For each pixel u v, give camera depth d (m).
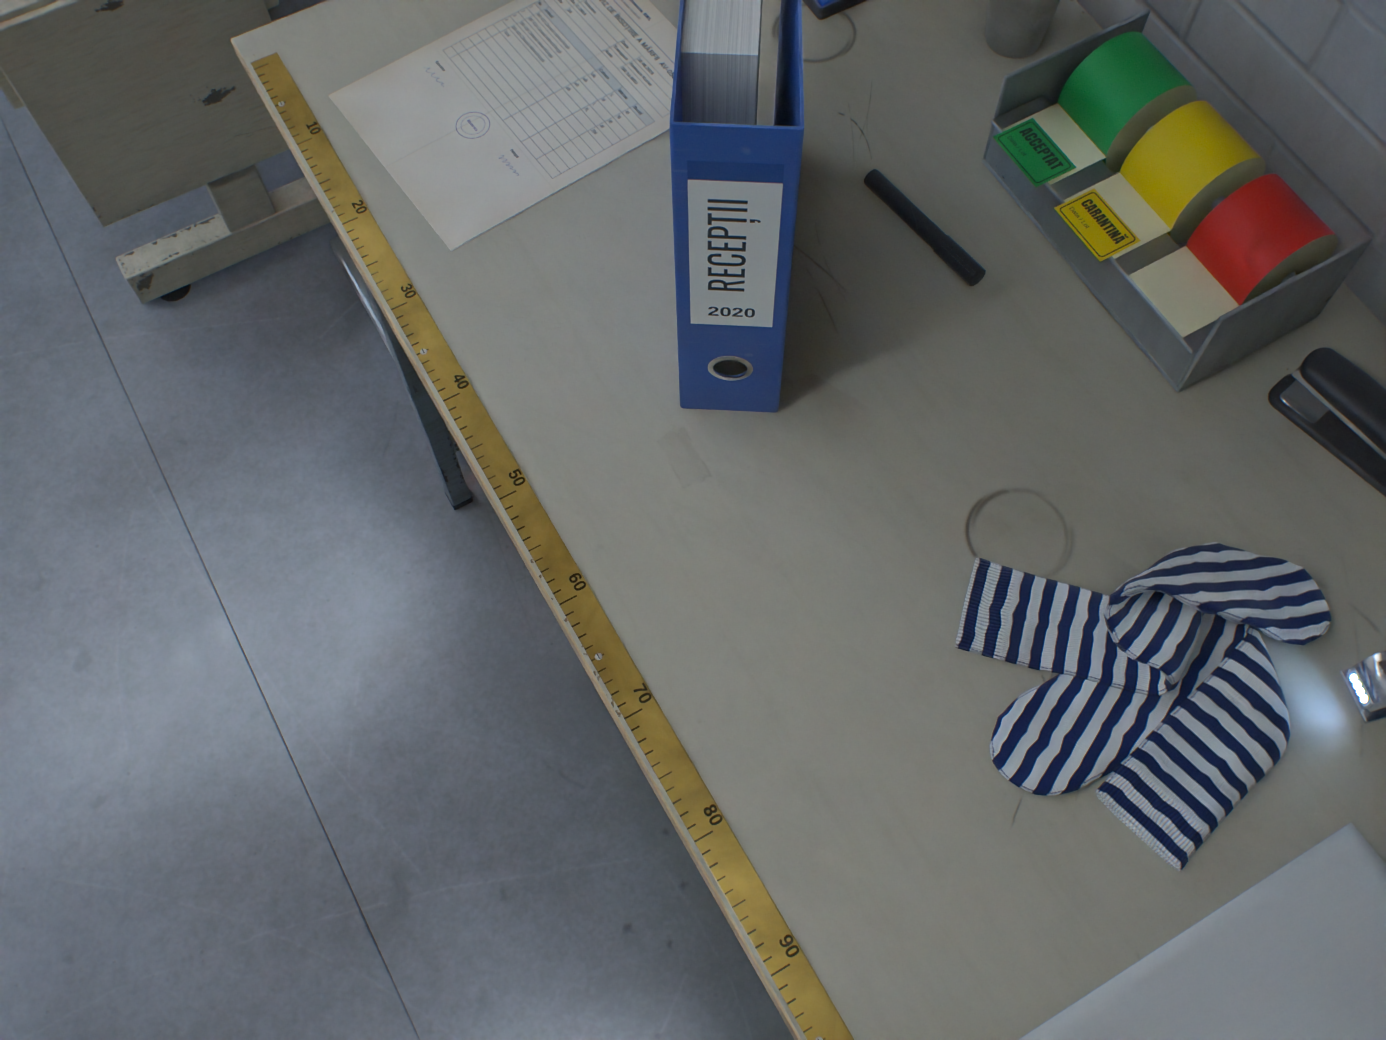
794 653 0.969
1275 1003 0.862
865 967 0.876
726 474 1.032
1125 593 0.944
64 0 1.671
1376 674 0.919
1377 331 1.088
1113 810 0.915
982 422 1.052
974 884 0.899
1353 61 1.060
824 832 0.914
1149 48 1.073
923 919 0.889
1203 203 1.045
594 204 1.144
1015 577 0.985
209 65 1.847
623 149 1.168
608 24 1.232
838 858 0.906
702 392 1.033
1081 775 0.921
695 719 0.948
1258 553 1.003
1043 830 0.914
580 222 1.136
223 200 2.071
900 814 0.919
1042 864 0.904
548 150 1.168
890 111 1.188
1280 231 0.992
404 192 1.150
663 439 1.046
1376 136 1.074
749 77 0.825
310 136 1.174
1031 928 0.886
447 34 1.228
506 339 1.086
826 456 1.039
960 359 1.077
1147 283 1.033
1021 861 0.905
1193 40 1.207
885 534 1.010
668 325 1.091
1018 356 1.078
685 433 1.048
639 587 0.992
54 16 1.673
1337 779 0.929
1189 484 1.028
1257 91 1.167
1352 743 0.940
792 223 0.844
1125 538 1.008
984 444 1.043
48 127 1.795
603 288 1.107
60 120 1.796
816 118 1.185
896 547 1.005
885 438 1.046
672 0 1.246
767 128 0.768
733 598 0.988
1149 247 1.048
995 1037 0.857
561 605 0.984
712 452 1.041
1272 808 0.920
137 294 2.136
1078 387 1.065
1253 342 1.053
